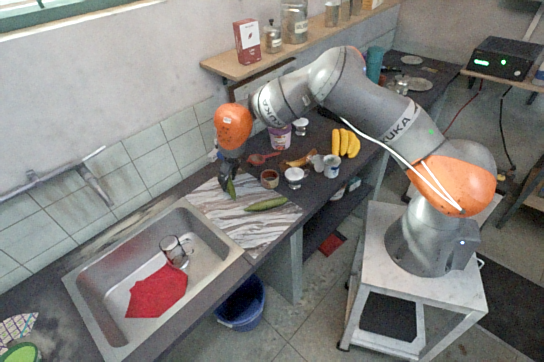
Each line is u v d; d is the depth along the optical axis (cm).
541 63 159.7
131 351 78.1
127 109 96.2
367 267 97.5
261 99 81.2
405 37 213.5
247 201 115.6
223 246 105.7
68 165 87.2
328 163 123.8
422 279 93.5
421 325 136.6
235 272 93.7
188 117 114.1
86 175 82.6
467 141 73.9
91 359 77.4
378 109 68.0
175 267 110.5
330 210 171.8
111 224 110.3
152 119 104.4
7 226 84.7
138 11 85.5
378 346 132.3
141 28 88.2
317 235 159.4
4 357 76.0
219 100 123.2
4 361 75.9
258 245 100.4
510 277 173.5
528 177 192.3
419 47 210.6
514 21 167.7
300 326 159.4
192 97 112.6
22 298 90.8
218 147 101.8
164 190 121.8
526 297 164.7
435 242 85.6
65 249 101.2
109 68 86.7
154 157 110.9
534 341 148.5
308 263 186.9
